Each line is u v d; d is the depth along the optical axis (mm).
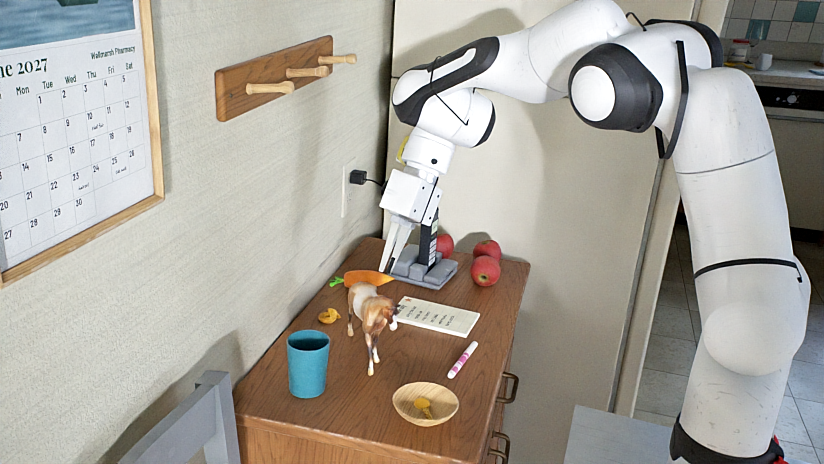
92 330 891
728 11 4569
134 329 974
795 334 881
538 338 2019
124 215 870
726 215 915
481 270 1693
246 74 1126
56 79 741
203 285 1134
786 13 4508
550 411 2092
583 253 1902
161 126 959
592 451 1224
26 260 740
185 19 978
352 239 1860
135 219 936
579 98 951
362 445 1193
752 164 899
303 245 1524
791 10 4497
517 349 2047
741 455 1014
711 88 894
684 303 3582
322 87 1490
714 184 912
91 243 862
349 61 1387
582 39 1002
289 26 1294
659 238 1842
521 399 2101
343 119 1647
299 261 1516
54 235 773
